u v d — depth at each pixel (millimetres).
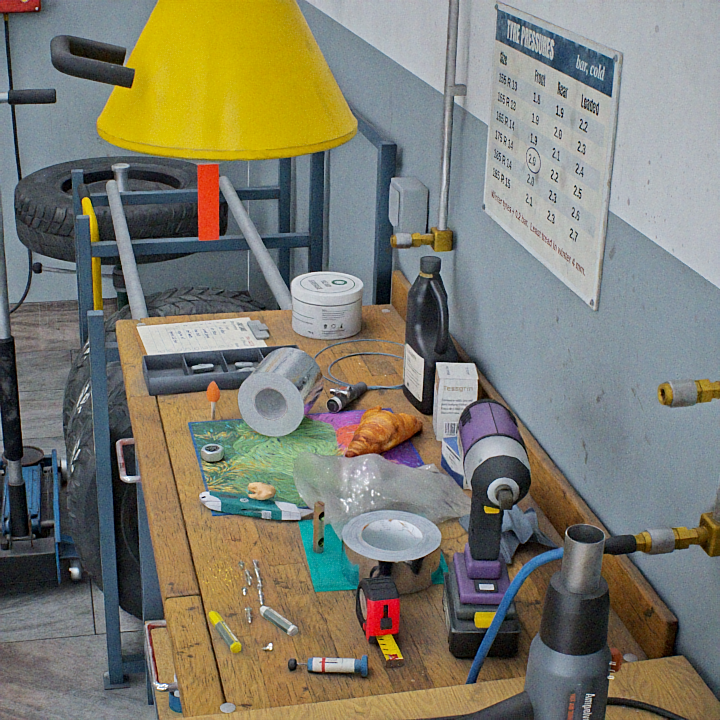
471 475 1369
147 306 2994
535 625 1526
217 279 4485
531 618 1540
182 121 1360
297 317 2352
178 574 1610
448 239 2138
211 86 1359
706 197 1315
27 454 3529
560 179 1681
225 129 1355
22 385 4168
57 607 3012
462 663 1454
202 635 1491
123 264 2823
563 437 1743
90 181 3954
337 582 1601
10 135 4139
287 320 2424
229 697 1386
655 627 1441
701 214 1328
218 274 4478
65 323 4412
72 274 4362
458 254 2149
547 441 1802
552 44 1675
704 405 1348
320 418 2033
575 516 1659
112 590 2654
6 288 2771
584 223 1613
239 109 1359
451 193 2166
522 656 1468
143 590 2578
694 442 1374
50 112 4140
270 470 1868
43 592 3068
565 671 1145
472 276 2084
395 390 2144
